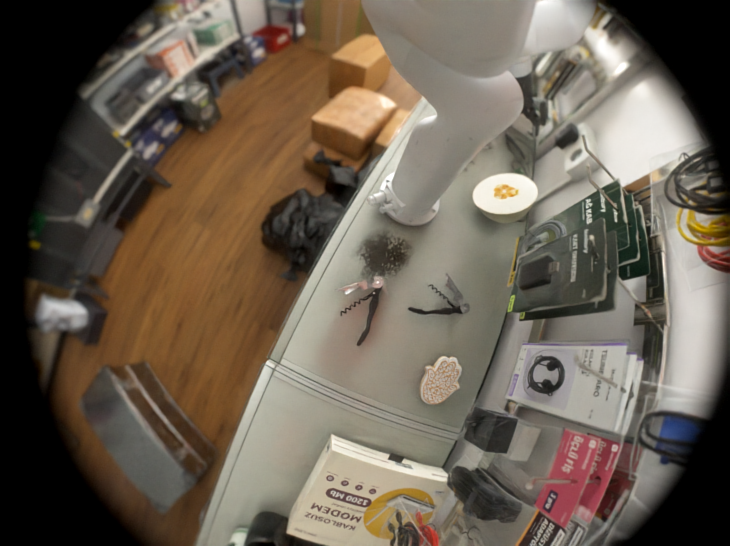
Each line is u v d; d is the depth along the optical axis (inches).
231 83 60.59
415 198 15.07
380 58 53.78
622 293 9.48
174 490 26.27
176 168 51.57
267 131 59.18
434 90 7.94
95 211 31.53
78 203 26.94
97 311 36.40
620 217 7.58
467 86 6.88
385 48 7.47
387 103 50.49
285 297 52.11
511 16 2.92
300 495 12.08
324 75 67.97
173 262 47.51
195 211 50.95
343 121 46.61
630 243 7.65
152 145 45.37
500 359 18.30
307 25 60.43
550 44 7.05
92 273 37.30
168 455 27.98
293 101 63.06
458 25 3.51
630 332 8.17
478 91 6.78
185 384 42.86
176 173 51.35
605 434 6.96
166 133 47.86
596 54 15.09
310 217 42.90
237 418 44.21
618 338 8.77
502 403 15.25
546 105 12.49
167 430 32.78
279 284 52.37
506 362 17.37
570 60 14.47
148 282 44.94
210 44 43.07
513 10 2.75
